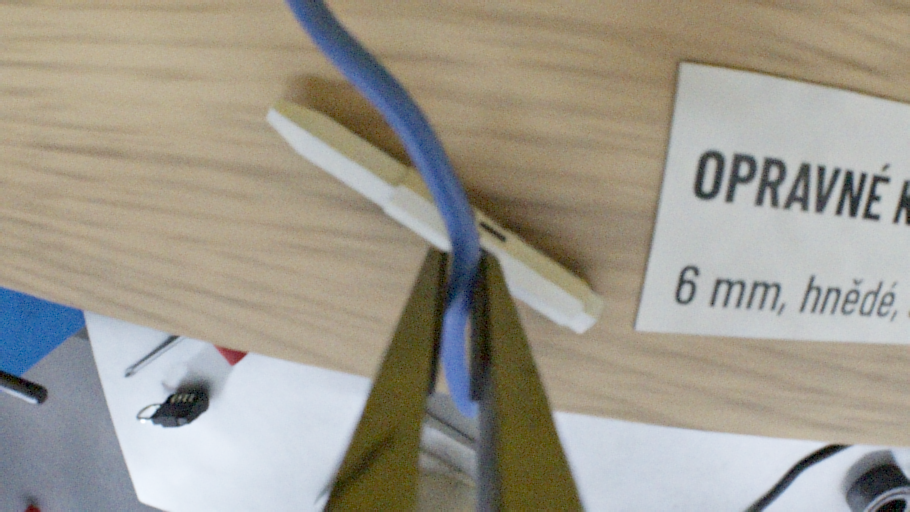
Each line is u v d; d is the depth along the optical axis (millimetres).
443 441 430
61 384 1821
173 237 140
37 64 122
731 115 107
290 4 73
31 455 2112
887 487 390
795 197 113
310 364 152
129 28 115
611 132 114
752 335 129
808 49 99
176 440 503
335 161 113
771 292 124
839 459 415
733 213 117
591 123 114
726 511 455
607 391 144
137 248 143
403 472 56
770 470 427
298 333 148
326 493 52
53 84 124
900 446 142
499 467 60
